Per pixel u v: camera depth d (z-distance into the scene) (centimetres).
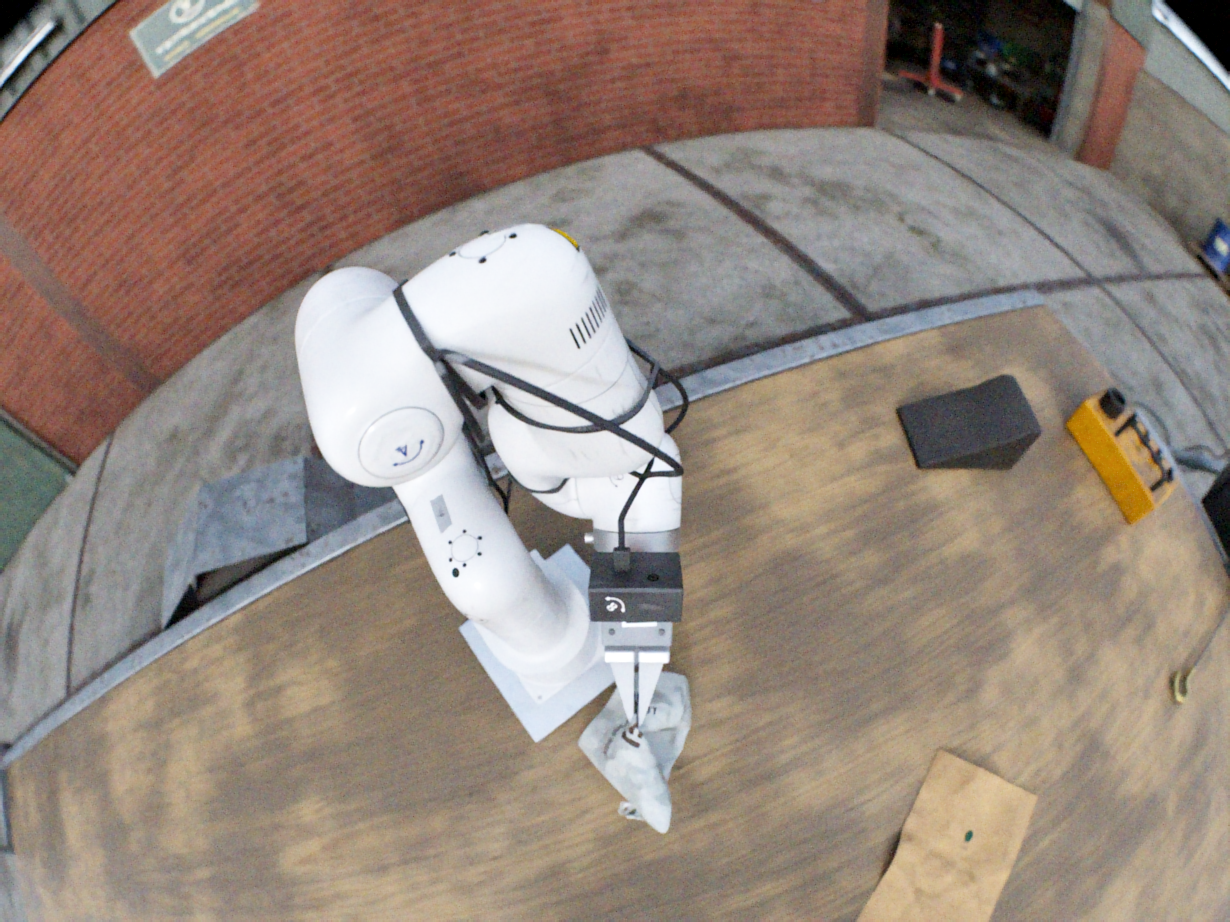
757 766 54.8
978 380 69.4
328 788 61.3
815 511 65.4
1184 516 51.3
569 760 58.6
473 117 176.8
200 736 67.5
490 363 20.8
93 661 147.8
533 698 60.5
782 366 74.2
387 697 65.1
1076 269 146.4
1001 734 49.6
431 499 39.7
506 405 27.5
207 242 168.2
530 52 149.9
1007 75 245.6
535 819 56.4
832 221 169.0
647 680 46.6
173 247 157.3
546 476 35.0
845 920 45.5
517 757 59.6
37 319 124.1
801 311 148.0
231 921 54.2
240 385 190.3
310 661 69.2
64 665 152.6
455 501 39.3
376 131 163.5
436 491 39.8
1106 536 54.9
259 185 158.2
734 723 57.1
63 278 120.5
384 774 61.0
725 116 209.3
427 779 60.1
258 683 69.4
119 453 204.7
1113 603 51.0
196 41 65.4
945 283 147.3
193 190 137.8
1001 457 59.5
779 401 73.0
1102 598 51.8
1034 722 48.9
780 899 48.2
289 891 55.8
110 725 72.2
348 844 57.8
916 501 63.4
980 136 221.5
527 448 32.2
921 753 51.3
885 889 45.5
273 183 161.6
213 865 58.3
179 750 67.2
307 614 72.4
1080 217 168.2
